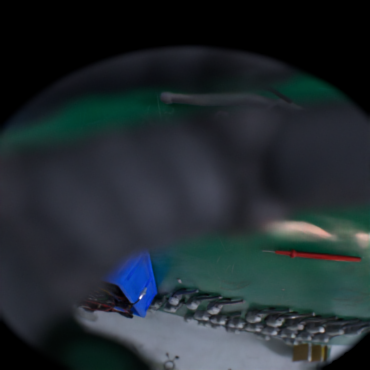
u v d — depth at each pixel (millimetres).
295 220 229
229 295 479
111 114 182
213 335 2362
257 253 304
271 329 595
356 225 207
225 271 381
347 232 219
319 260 276
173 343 2286
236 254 322
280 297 413
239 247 304
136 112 174
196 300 537
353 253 244
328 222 217
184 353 2184
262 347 2209
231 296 481
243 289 428
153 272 491
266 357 2103
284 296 404
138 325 2474
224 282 424
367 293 313
